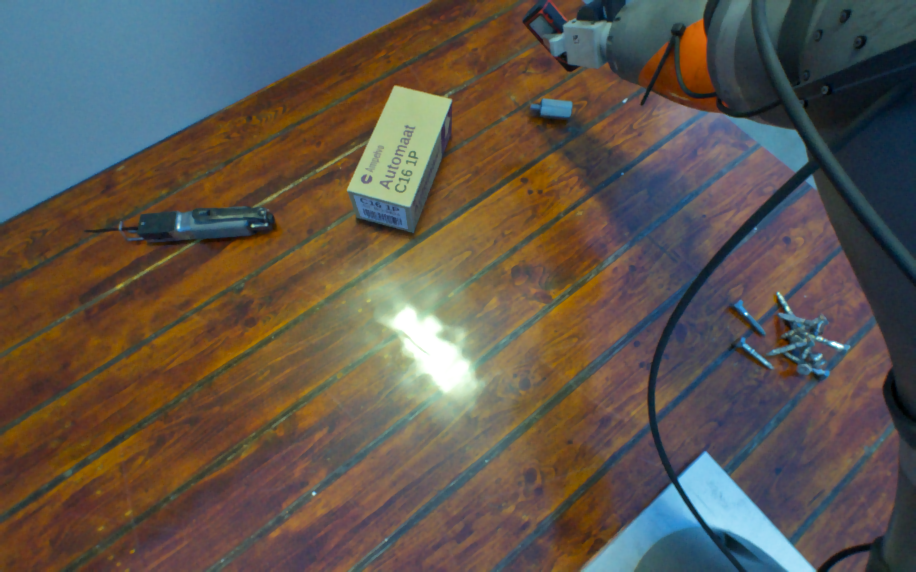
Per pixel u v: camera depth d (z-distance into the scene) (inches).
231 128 34.93
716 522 25.21
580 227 32.34
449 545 24.90
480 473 26.27
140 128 32.75
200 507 25.35
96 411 27.12
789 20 12.46
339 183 33.30
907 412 9.79
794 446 27.15
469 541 24.99
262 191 32.92
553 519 25.47
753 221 9.03
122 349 28.51
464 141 34.90
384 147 30.49
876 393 28.41
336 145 34.54
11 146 28.54
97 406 27.22
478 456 26.60
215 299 29.84
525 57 38.21
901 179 7.40
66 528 24.84
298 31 34.79
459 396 27.85
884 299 8.83
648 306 30.24
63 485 25.62
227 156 33.98
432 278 30.68
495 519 25.41
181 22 29.32
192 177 33.24
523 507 25.66
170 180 33.11
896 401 10.85
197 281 30.28
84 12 25.86
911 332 8.60
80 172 32.42
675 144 35.19
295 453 26.47
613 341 29.31
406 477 26.12
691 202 33.28
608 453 26.80
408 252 31.36
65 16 25.47
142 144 33.73
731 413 27.79
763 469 26.64
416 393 27.86
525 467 26.43
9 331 28.79
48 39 25.75
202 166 33.61
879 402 28.21
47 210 32.01
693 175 34.16
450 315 29.75
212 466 26.13
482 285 30.56
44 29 25.32
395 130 31.03
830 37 8.04
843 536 25.43
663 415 27.67
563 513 25.59
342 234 31.77
